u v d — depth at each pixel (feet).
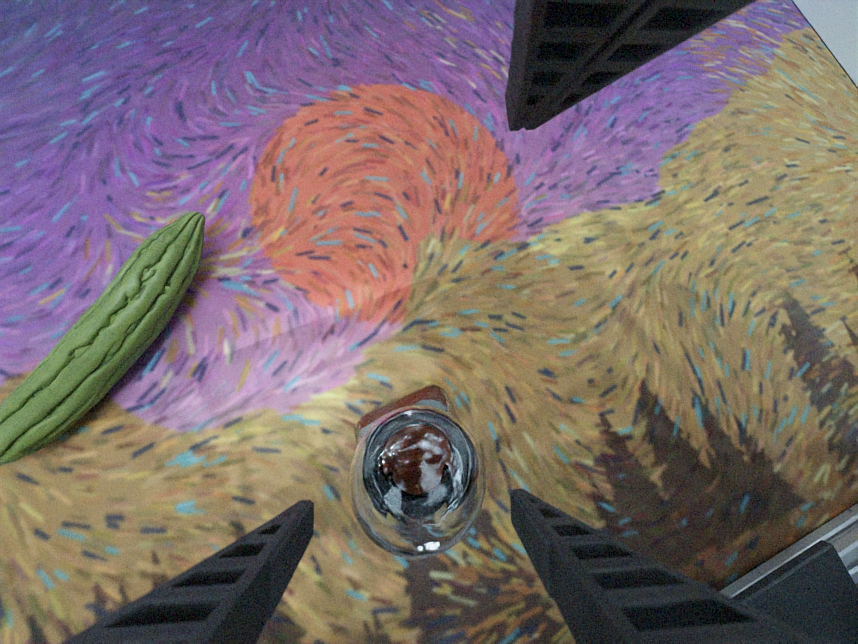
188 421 0.631
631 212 0.819
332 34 0.853
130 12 0.813
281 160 0.765
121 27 0.802
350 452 0.645
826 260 0.840
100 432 0.614
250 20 0.840
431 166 0.796
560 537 0.239
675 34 0.212
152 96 0.770
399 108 0.823
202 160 0.747
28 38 0.773
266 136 0.774
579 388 0.713
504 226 0.779
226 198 0.733
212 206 0.726
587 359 0.728
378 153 0.791
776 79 0.958
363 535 0.617
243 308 0.686
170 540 0.588
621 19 0.189
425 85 0.845
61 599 0.557
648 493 0.679
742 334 0.775
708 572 0.657
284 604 0.583
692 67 0.939
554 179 0.819
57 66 0.765
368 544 0.614
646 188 0.838
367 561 0.608
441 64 0.863
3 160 0.707
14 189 0.696
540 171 0.821
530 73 0.228
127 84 0.771
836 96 0.965
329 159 0.776
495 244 0.767
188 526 0.595
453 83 0.854
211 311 0.679
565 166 0.830
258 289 0.697
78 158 0.723
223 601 0.182
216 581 0.212
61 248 0.679
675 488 0.686
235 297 0.689
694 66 0.941
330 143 0.785
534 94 0.258
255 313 0.686
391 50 0.859
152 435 0.621
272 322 0.685
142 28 0.806
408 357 0.694
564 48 0.220
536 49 0.203
